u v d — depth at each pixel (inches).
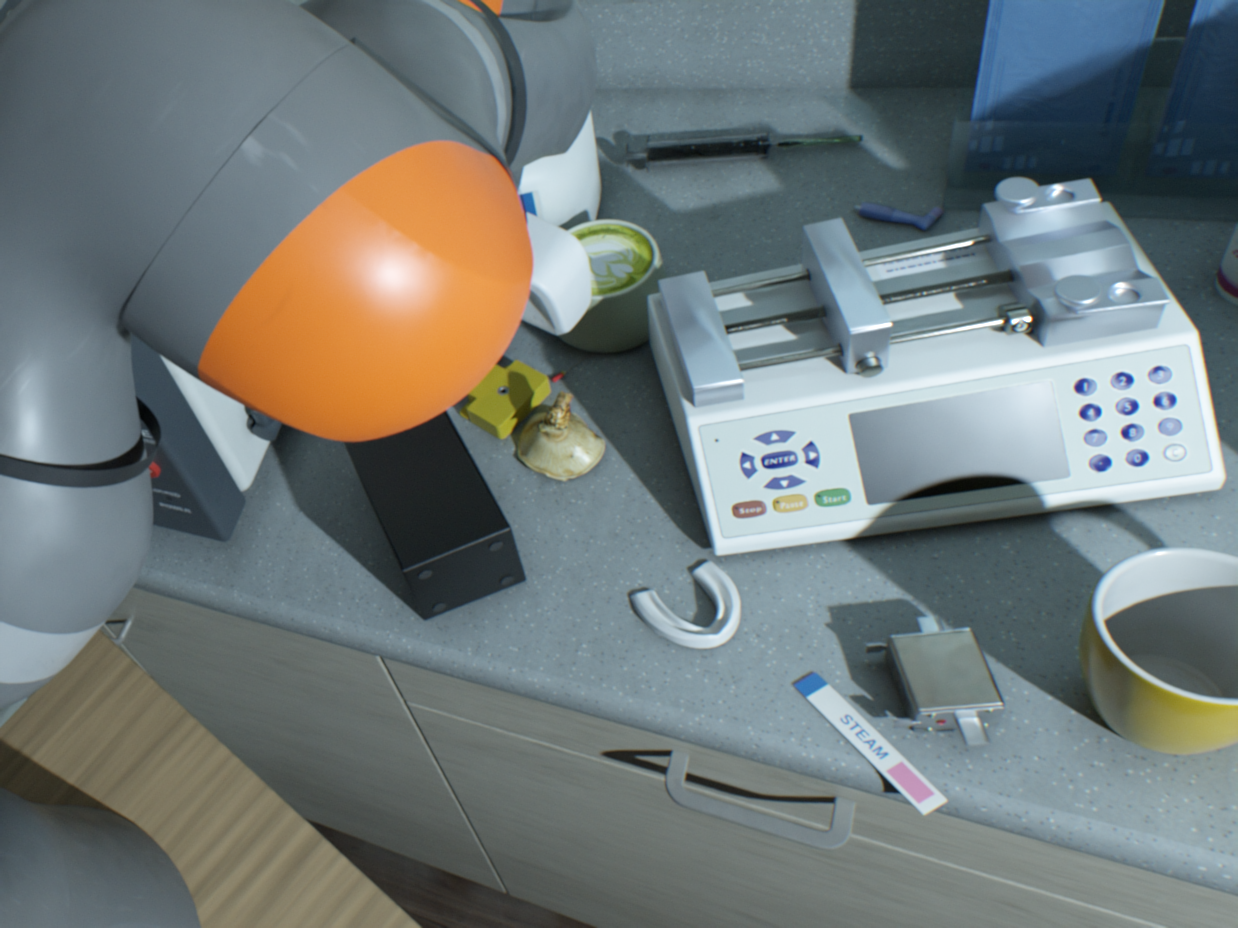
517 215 17.65
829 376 31.35
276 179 15.49
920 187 37.41
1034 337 29.85
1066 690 28.02
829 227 31.87
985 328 30.47
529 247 17.68
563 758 39.25
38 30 16.93
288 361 16.16
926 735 28.59
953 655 28.35
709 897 44.56
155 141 15.89
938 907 35.67
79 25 16.56
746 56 41.47
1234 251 30.83
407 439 35.56
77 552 18.97
